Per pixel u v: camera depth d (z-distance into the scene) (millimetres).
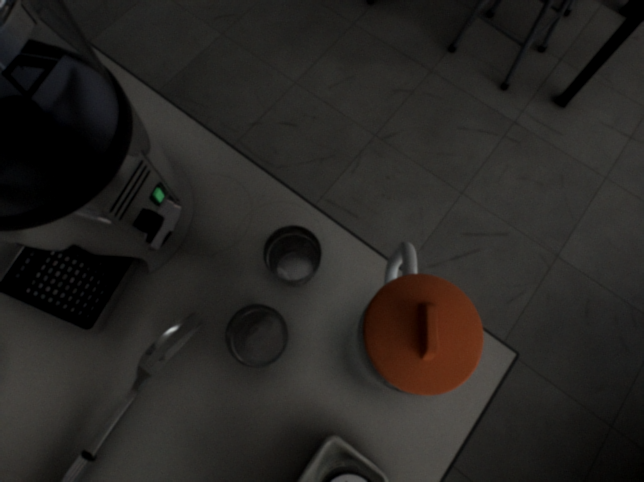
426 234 1408
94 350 528
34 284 532
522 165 1503
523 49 1448
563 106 1582
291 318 547
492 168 1496
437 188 1465
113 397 510
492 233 1415
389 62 1637
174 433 499
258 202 599
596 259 1394
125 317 542
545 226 1428
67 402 507
